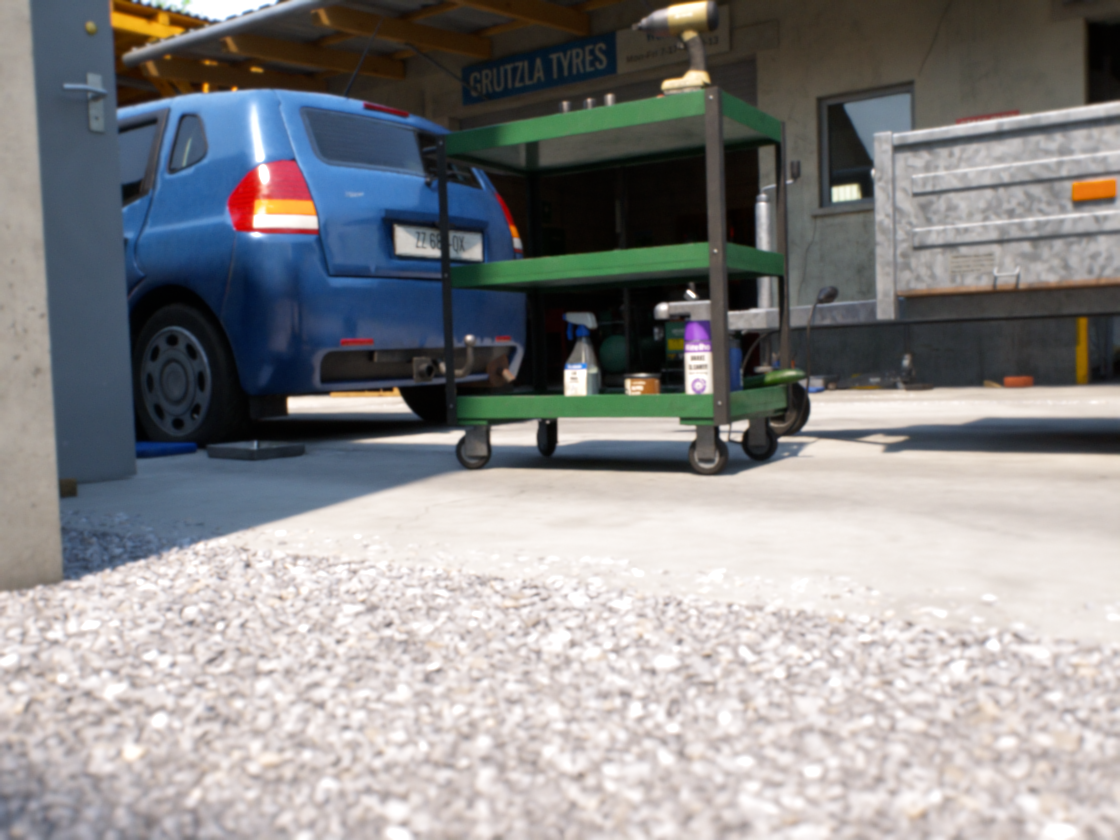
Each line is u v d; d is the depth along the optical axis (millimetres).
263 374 3770
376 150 5093
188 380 3915
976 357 7143
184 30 9310
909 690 889
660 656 1002
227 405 3830
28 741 847
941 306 2720
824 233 7687
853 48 7486
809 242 7755
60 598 1372
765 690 917
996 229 2507
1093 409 4395
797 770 730
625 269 2508
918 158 2605
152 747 821
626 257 2505
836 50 7555
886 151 2618
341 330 3890
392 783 733
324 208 3842
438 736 821
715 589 1291
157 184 4091
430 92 9705
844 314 3027
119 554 1696
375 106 4308
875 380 7134
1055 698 859
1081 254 2414
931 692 882
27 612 1315
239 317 3741
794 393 3490
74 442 2785
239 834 662
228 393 3818
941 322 2777
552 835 644
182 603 1311
